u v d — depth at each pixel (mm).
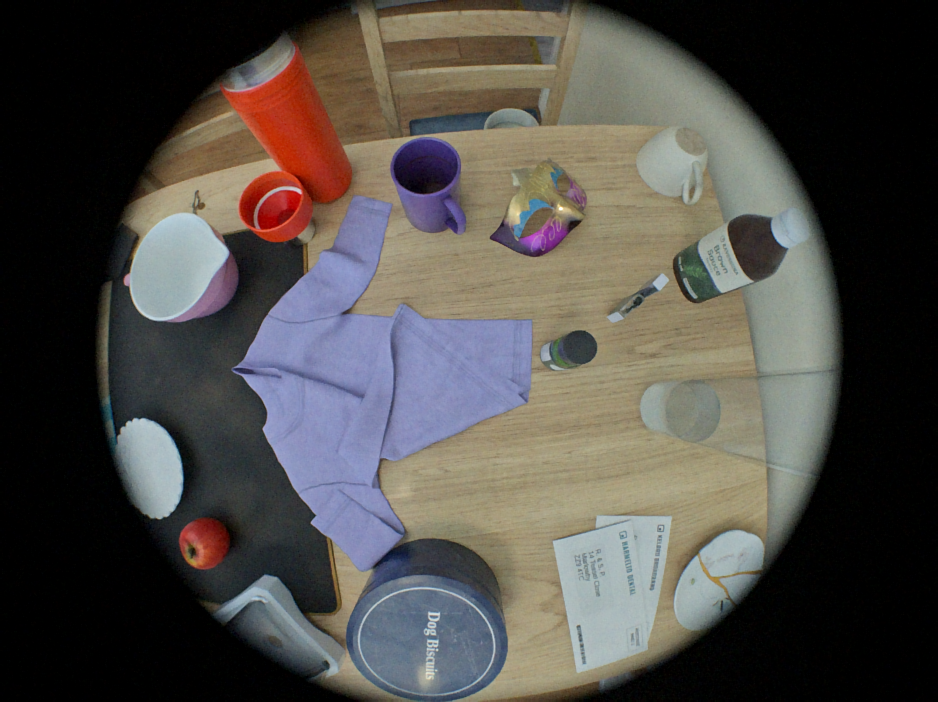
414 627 312
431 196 354
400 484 412
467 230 450
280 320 427
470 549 404
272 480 406
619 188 461
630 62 650
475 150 464
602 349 435
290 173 371
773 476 445
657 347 436
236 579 389
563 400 427
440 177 433
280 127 296
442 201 372
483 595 319
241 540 396
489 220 452
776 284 419
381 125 1283
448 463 416
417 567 334
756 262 312
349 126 1281
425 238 448
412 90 644
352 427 385
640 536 406
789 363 411
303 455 408
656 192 462
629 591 396
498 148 465
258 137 311
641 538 406
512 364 428
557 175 425
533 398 426
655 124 628
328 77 1312
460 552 382
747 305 482
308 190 406
